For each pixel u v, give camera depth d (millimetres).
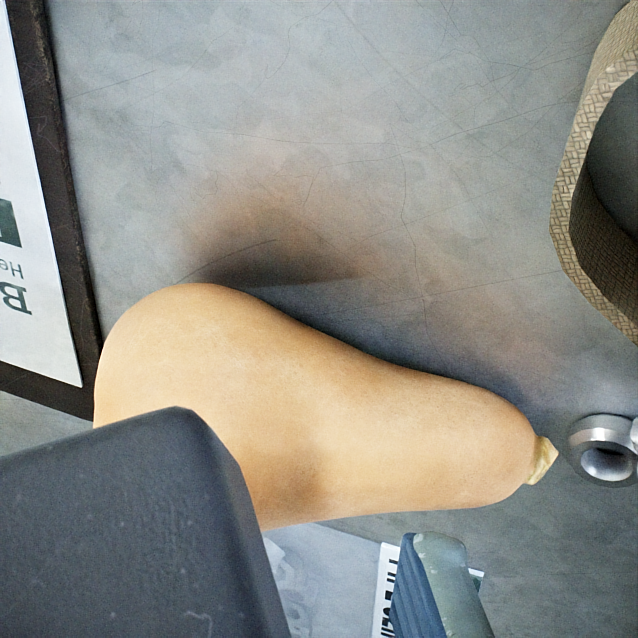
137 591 78
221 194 288
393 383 286
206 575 79
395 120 250
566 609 367
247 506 94
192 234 303
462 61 233
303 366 279
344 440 276
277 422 271
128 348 276
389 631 419
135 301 333
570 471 314
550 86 229
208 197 290
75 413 386
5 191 312
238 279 309
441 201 262
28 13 263
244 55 253
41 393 385
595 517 325
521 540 347
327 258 290
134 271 323
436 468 281
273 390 273
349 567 399
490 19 223
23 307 349
